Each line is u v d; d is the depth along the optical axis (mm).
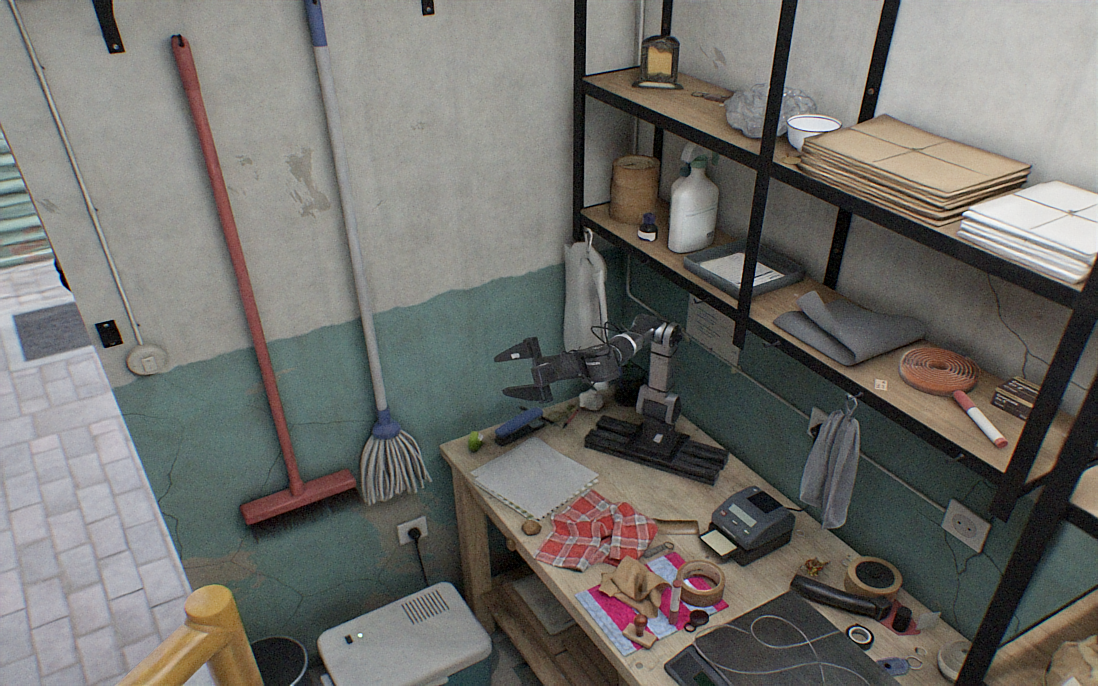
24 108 1515
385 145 1882
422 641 2350
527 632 2505
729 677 1664
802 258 1834
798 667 1682
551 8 1911
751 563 1969
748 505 1965
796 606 1803
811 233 1788
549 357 1816
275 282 1920
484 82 1922
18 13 1436
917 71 1464
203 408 1995
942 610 1840
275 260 1893
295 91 1726
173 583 2935
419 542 2605
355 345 2115
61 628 2789
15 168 4591
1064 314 1391
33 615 2833
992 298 1488
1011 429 1404
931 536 1793
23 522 3180
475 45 1866
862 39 1533
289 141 1772
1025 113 1336
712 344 2199
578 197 2061
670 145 2077
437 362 2273
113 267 1720
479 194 2067
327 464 2267
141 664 1510
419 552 2585
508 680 2614
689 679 1692
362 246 1982
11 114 1510
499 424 2390
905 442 1765
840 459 1529
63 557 3038
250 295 1857
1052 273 1157
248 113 1703
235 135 1712
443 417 2387
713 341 2191
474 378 2369
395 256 2040
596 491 2166
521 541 2027
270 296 1932
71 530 3144
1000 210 1221
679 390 2403
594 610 1855
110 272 1730
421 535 2544
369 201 1932
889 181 1325
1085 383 1402
